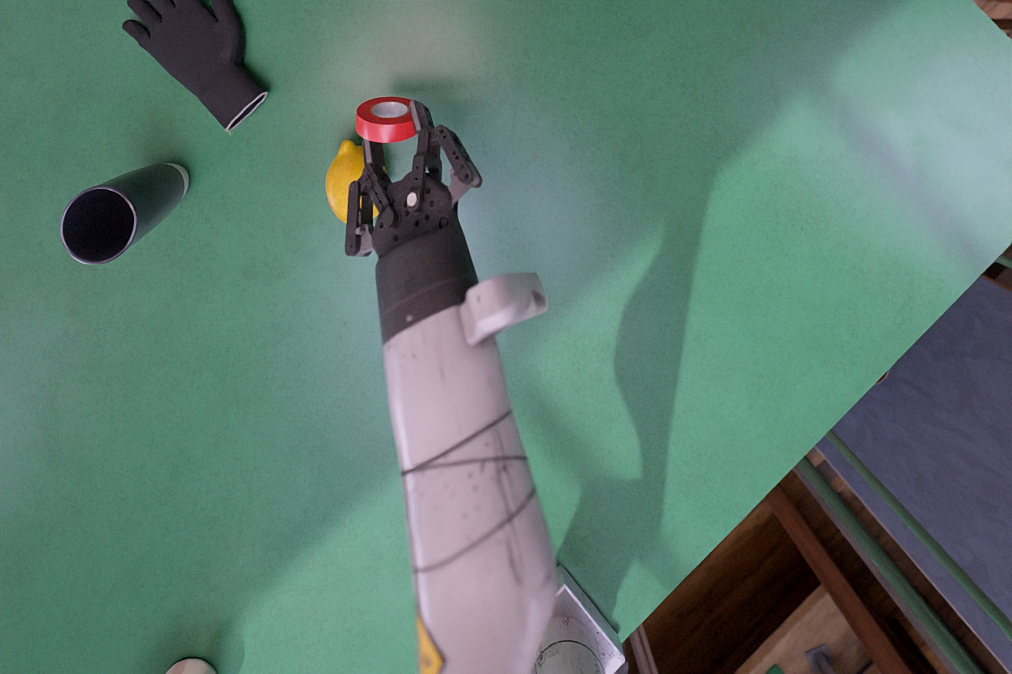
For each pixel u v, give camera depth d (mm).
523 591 132
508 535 141
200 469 410
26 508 407
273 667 395
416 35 447
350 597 400
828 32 447
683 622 1163
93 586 401
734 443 412
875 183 433
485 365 184
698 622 1163
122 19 448
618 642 389
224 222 430
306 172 435
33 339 420
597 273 426
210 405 415
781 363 418
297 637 397
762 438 412
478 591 131
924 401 935
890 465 897
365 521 406
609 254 427
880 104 440
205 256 427
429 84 442
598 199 432
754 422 414
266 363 418
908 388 965
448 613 129
